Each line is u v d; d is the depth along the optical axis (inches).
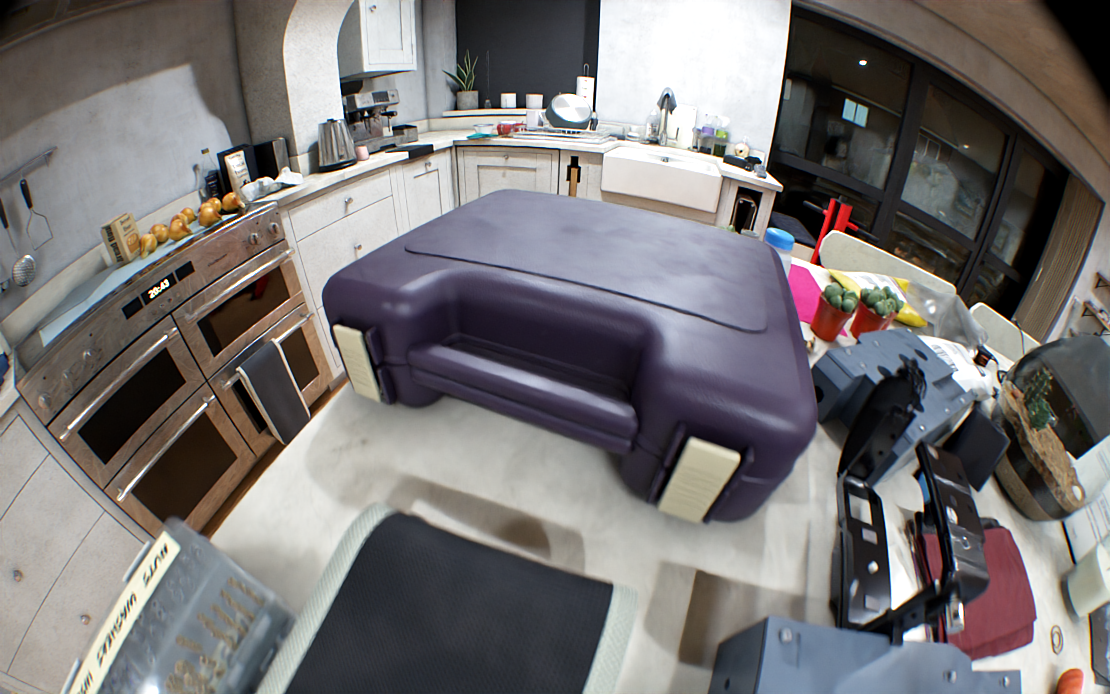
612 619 4.81
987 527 7.26
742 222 74.60
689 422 7.46
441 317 10.58
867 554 7.44
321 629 4.67
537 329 10.00
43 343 19.01
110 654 3.69
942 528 4.33
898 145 53.87
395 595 5.08
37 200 17.68
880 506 8.54
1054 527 6.51
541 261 10.77
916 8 23.13
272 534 8.97
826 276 22.95
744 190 69.08
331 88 47.83
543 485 10.50
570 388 9.10
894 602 7.02
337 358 63.10
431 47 75.51
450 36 74.60
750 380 7.22
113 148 26.01
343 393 13.06
